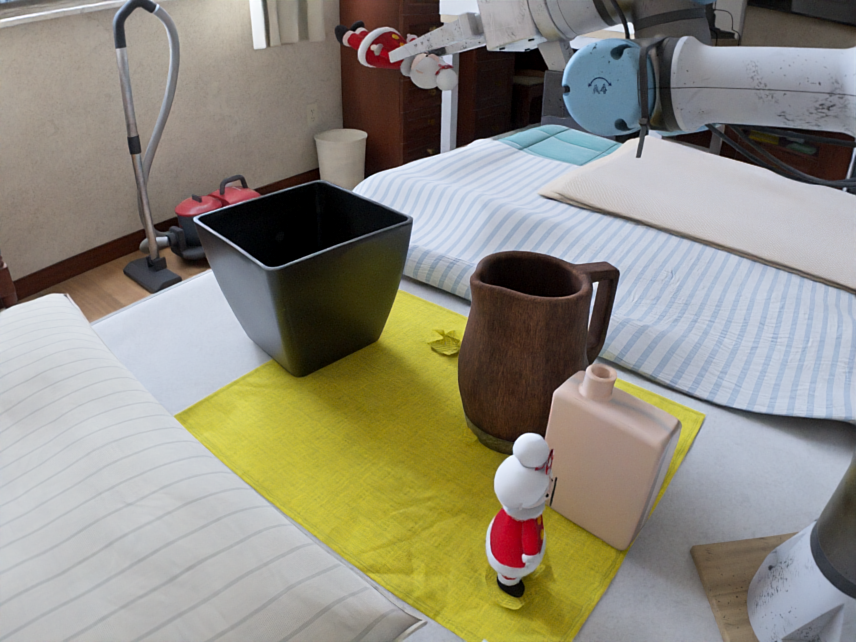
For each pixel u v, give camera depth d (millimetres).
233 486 419
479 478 546
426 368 695
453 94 2491
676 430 418
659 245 951
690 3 401
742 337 740
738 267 894
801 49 289
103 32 1797
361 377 678
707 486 533
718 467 555
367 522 499
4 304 1229
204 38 2133
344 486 534
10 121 1649
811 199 1147
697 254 929
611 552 471
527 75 3286
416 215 1060
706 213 1041
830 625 332
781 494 518
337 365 696
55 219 1910
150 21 1923
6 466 401
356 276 631
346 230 751
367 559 465
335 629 338
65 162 1868
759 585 395
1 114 1614
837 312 720
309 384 664
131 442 430
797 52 288
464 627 412
